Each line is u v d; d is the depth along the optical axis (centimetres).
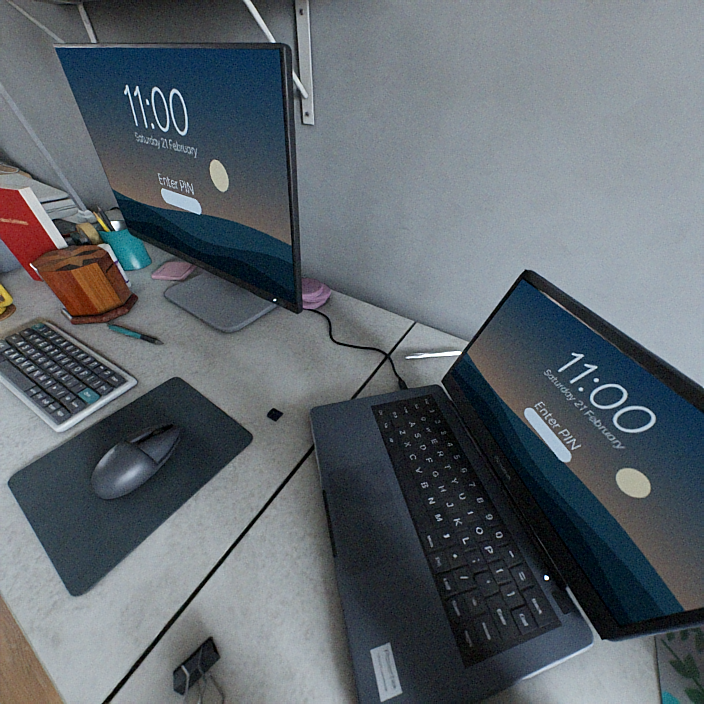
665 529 23.2
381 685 24.1
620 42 31.6
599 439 27.8
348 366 53.2
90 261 54.2
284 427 43.2
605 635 26.0
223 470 38.1
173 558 30.9
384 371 52.7
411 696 23.7
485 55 37.5
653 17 29.7
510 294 38.1
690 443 22.5
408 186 51.7
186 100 38.9
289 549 32.0
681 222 36.7
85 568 29.7
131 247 72.0
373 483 36.2
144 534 32.1
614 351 27.4
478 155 43.8
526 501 33.6
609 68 32.9
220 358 53.1
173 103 40.5
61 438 40.3
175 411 44.0
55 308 61.7
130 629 26.8
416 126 45.9
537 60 35.4
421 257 58.0
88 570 29.6
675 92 31.5
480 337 41.9
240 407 45.4
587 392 29.1
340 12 42.9
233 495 35.9
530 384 34.5
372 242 62.0
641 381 25.4
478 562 30.6
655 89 32.1
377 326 62.4
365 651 25.5
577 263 44.9
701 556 21.4
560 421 31.1
